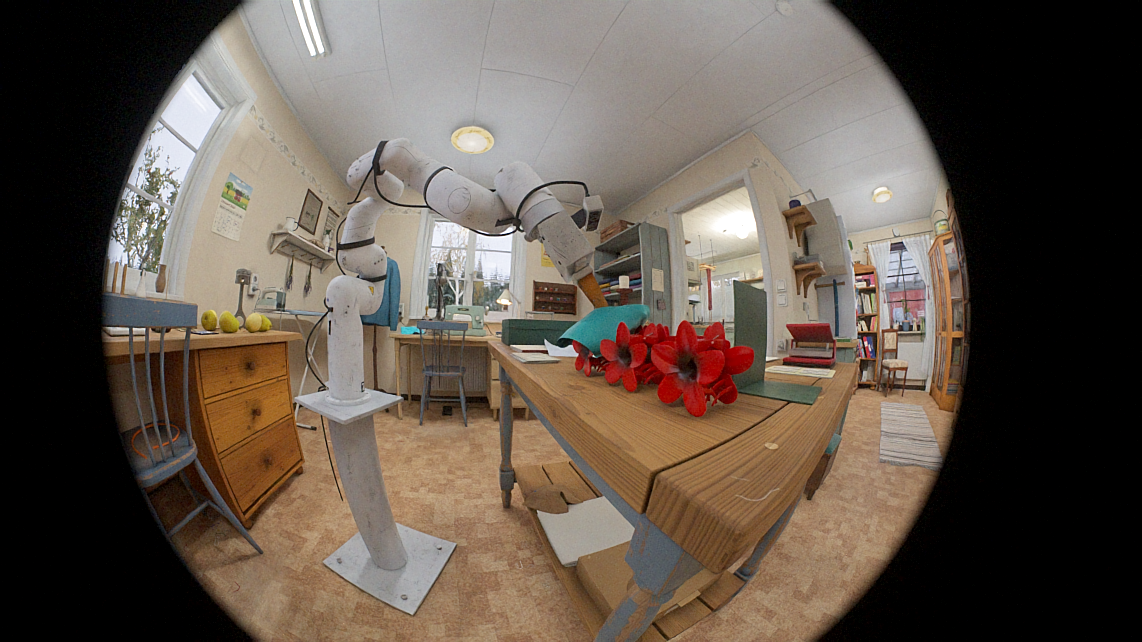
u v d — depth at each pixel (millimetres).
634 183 2269
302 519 452
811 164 1007
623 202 2723
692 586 228
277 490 516
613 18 563
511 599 399
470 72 998
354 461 435
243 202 692
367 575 349
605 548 459
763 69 495
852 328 871
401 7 399
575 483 835
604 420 162
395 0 337
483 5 508
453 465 1232
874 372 1132
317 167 1421
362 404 479
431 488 972
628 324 330
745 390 195
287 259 1326
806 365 262
